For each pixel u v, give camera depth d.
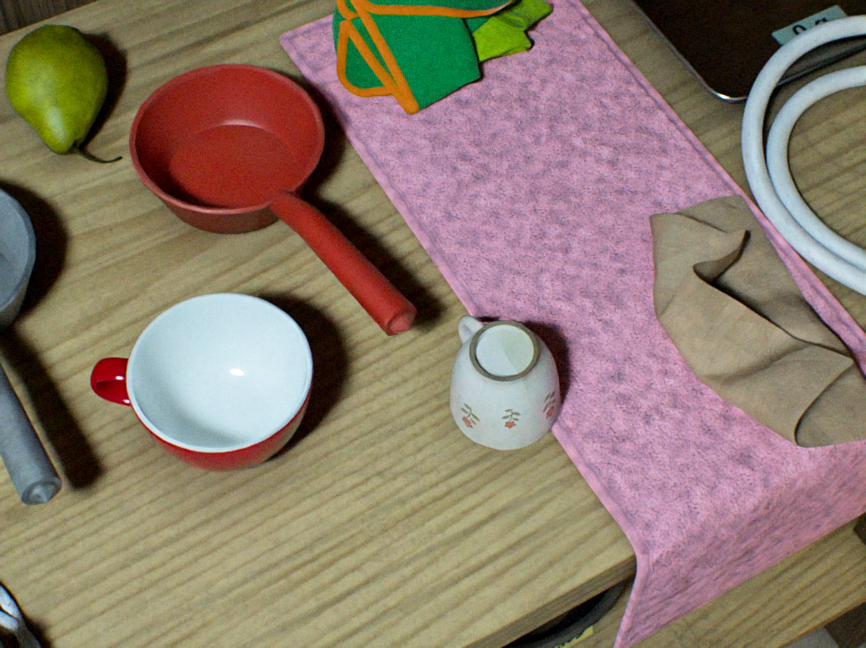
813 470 0.884
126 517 0.850
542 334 0.921
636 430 0.884
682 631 1.453
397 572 0.835
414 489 0.864
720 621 1.460
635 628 0.930
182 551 0.839
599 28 1.067
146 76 1.037
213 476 0.865
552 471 0.873
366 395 0.898
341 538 0.846
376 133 1.008
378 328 0.925
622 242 0.962
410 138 1.006
